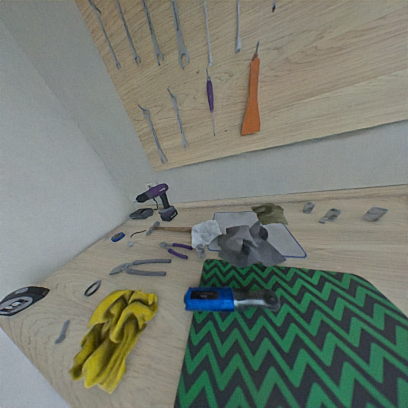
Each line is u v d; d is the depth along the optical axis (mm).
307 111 310
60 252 460
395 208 343
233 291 203
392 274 202
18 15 339
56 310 274
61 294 313
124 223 685
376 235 277
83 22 318
